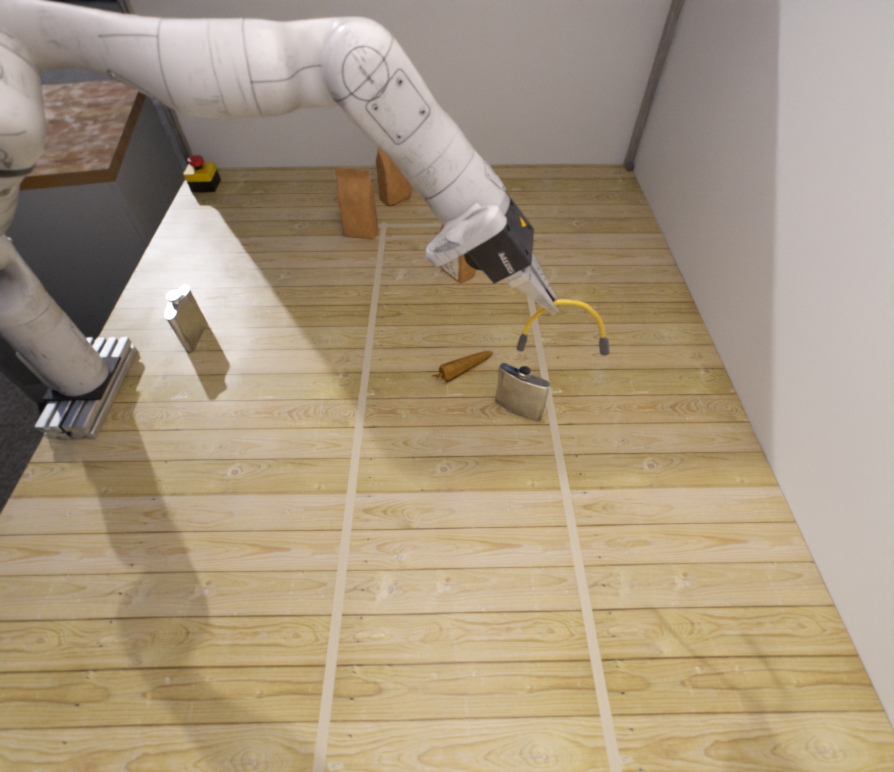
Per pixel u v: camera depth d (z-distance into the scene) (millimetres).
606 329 1064
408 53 1233
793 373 806
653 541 786
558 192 1381
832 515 731
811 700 658
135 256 1641
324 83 456
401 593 738
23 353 804
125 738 630
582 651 692
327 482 846
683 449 887
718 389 968
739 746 628
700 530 797
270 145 1408
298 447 887
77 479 847
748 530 797
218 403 944
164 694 659
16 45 390
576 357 1016
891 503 636
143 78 399
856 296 683
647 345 1037
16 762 615
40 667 678
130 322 1073
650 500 828
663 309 1102
